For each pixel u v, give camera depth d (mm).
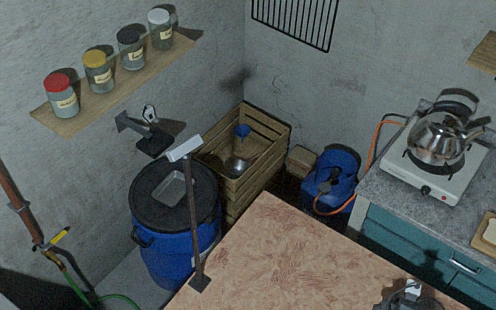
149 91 2117
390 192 1885
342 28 2156
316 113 2588
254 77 2711
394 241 2013
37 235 1902
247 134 2799
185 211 2130
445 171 1860
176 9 2006
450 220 1815
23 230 1905
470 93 1984
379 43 2090
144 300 2509
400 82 2148
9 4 1415
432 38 1935
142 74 1786
